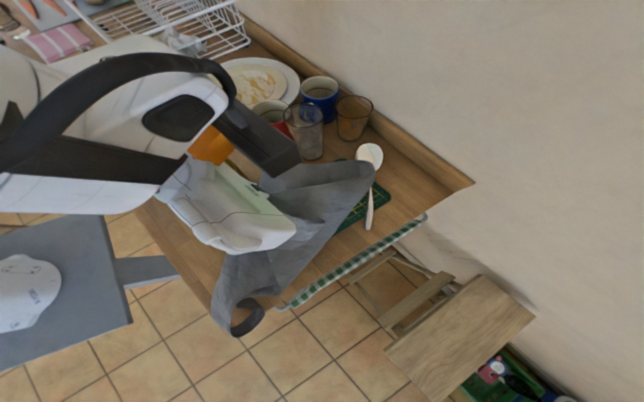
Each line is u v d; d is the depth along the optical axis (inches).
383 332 44.53
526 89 8.95
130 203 4.30
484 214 17.20
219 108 4.12
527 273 18.97
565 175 10.37
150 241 51.34
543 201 12.34
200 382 42.18
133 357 43.75
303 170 14.53
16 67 2.67
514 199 13.80
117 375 42.74
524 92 9.08
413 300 25.98
